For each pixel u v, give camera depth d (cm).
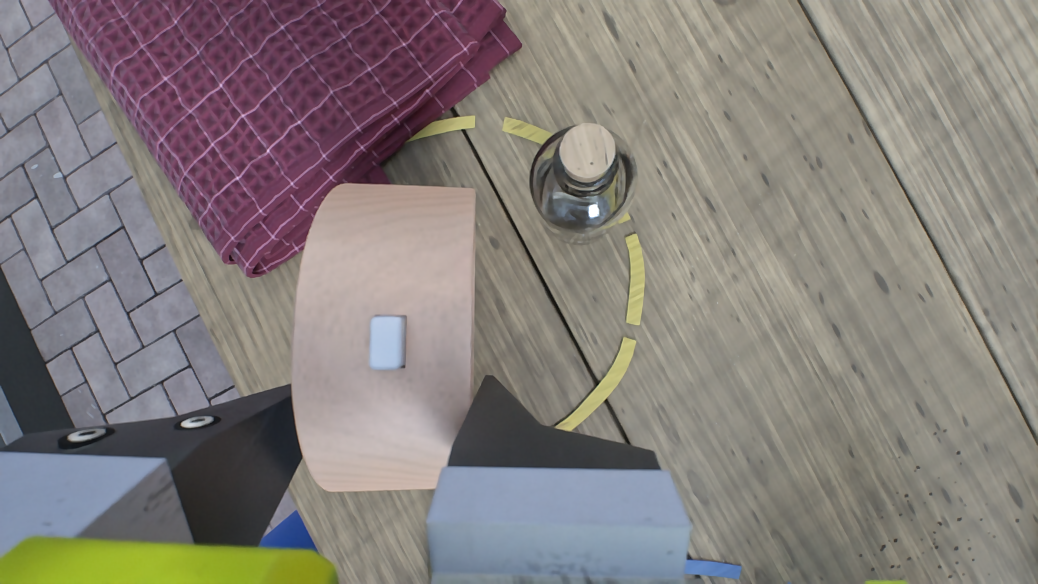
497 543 6.1
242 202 21.4
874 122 20.6
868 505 21.0
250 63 21.2
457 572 6.3
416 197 12.4
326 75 20.9
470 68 21.8
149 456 7.6
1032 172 19.8
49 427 111.8
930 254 20.4
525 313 22.6
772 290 21.2
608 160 12.0
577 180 13.0
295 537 56.9
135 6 21.8
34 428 108.7
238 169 21.4
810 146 20.9
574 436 8.5
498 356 22.8
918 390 20.6
